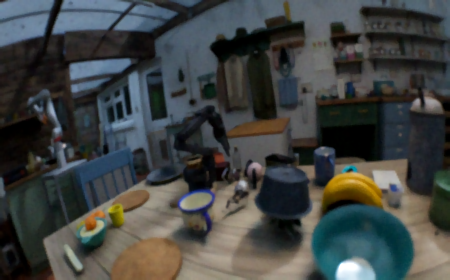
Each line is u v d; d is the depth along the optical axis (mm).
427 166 274
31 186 1217
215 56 2999
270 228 449
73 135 2114
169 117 3750
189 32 3140
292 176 398
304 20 2207
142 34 3263
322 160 552
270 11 2412
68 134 2039
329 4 1962
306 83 2398
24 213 1090
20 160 1322
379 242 239
